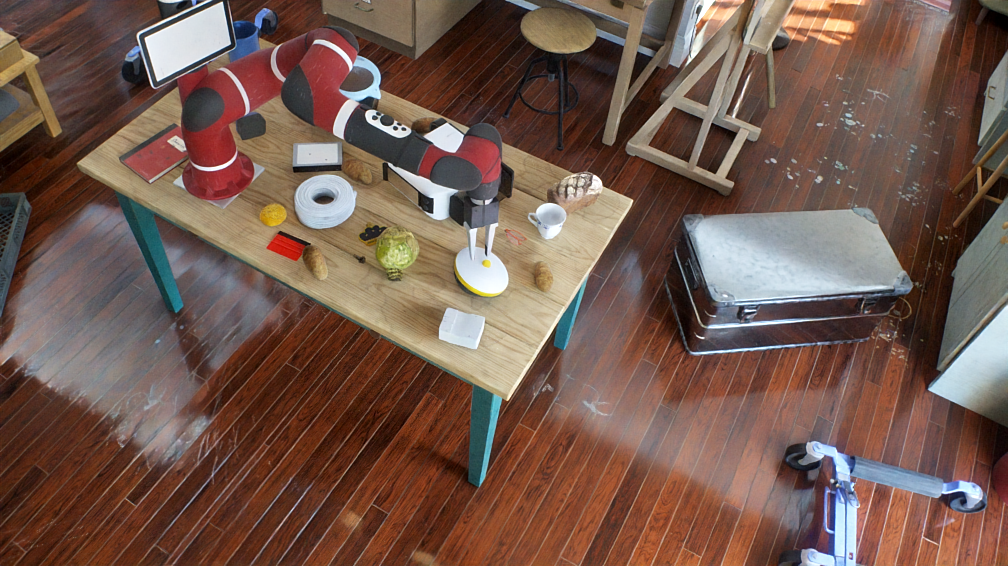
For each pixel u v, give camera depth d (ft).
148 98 11.811
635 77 13.178
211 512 7.961
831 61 14.081
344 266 6.986
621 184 11.524
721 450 8.951
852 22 15.023
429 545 7.974
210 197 7.262
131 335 9.182
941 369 9.502
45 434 8.290
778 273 9.172
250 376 8.999
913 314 10.484
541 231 7.303
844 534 8.096
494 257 6.974
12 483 7.906
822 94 13.412
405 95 12.347
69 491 7.927
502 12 14.032
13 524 7.641
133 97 11.799
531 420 8.983
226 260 10.009
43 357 8.877
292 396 8.892
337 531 7.973
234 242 7.043
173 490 8.062
